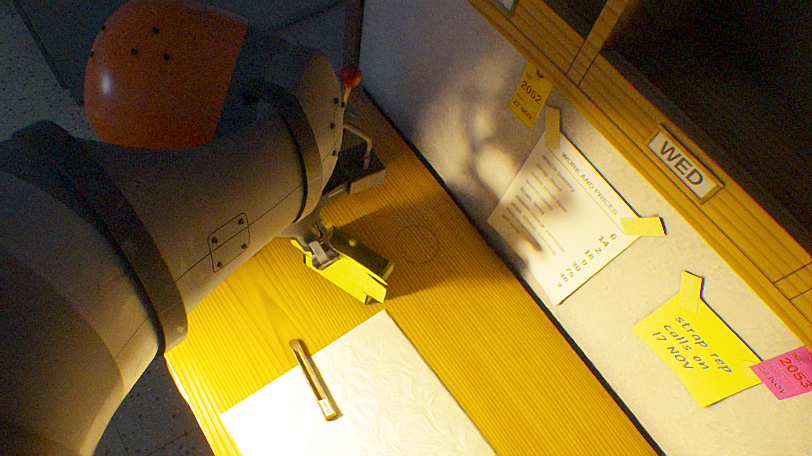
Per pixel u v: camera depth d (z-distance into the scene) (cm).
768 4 33.5
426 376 70.4
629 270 57.2
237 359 71.3
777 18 33.4
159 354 29.8
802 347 39.7
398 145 84.7
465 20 60.6
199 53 32.4
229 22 33.8
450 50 65.6
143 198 25.1
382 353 71.6
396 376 70.4
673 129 31.2
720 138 34.2
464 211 81.6
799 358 40.4
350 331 72.8
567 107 53.8
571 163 56.8
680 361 56.6
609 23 31.4
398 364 71.0
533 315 73.6
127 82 32.0
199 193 27.1
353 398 69.3
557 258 66.7
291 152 31.3
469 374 70.5
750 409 51.6
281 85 32.4
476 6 40.4
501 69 59.5
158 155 26.5
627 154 34.9
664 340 57.1
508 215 71.3
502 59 58.6
